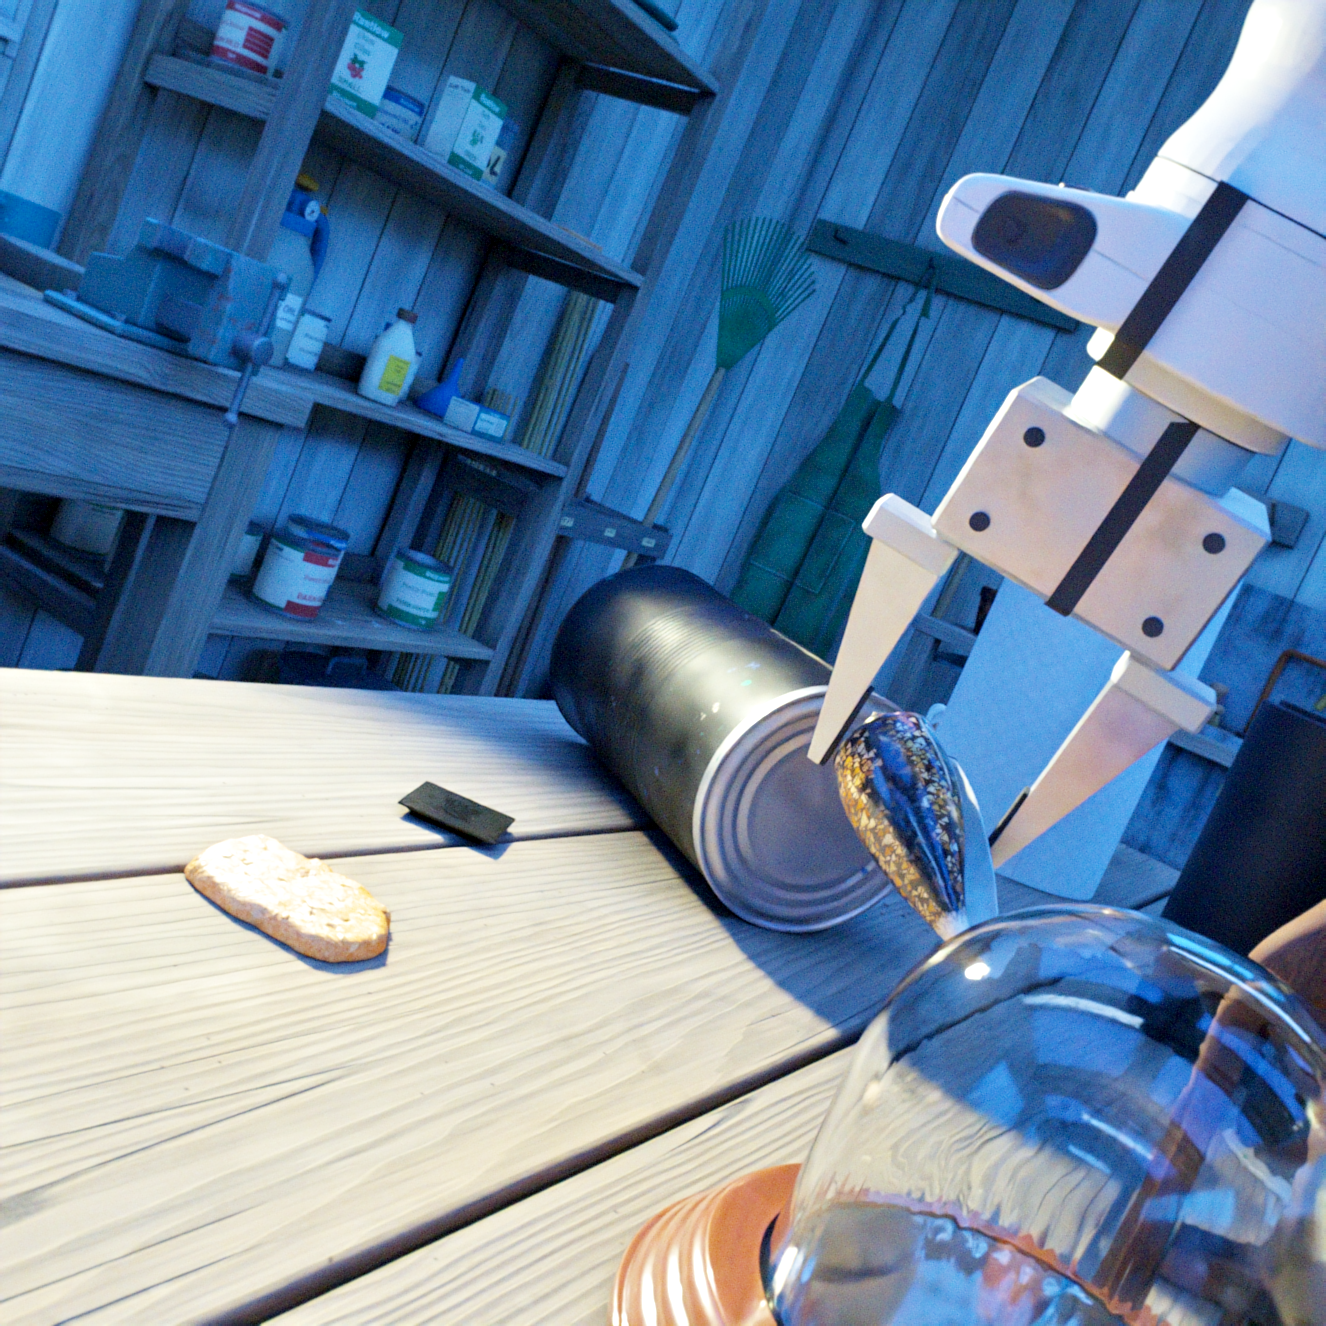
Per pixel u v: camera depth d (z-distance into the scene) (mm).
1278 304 361
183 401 1548
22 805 391
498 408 2907
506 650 2663
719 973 477
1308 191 354
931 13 3420
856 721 531
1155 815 2492
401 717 630
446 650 2516
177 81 1926
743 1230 282
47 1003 302
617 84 2608
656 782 561
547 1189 319
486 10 2490
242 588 2320
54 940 328
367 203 2453
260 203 1816
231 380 1564
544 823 562
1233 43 3067
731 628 600
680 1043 410
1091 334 3173
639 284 2531
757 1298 261
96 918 346
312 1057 323
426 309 2672
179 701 531
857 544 3324
